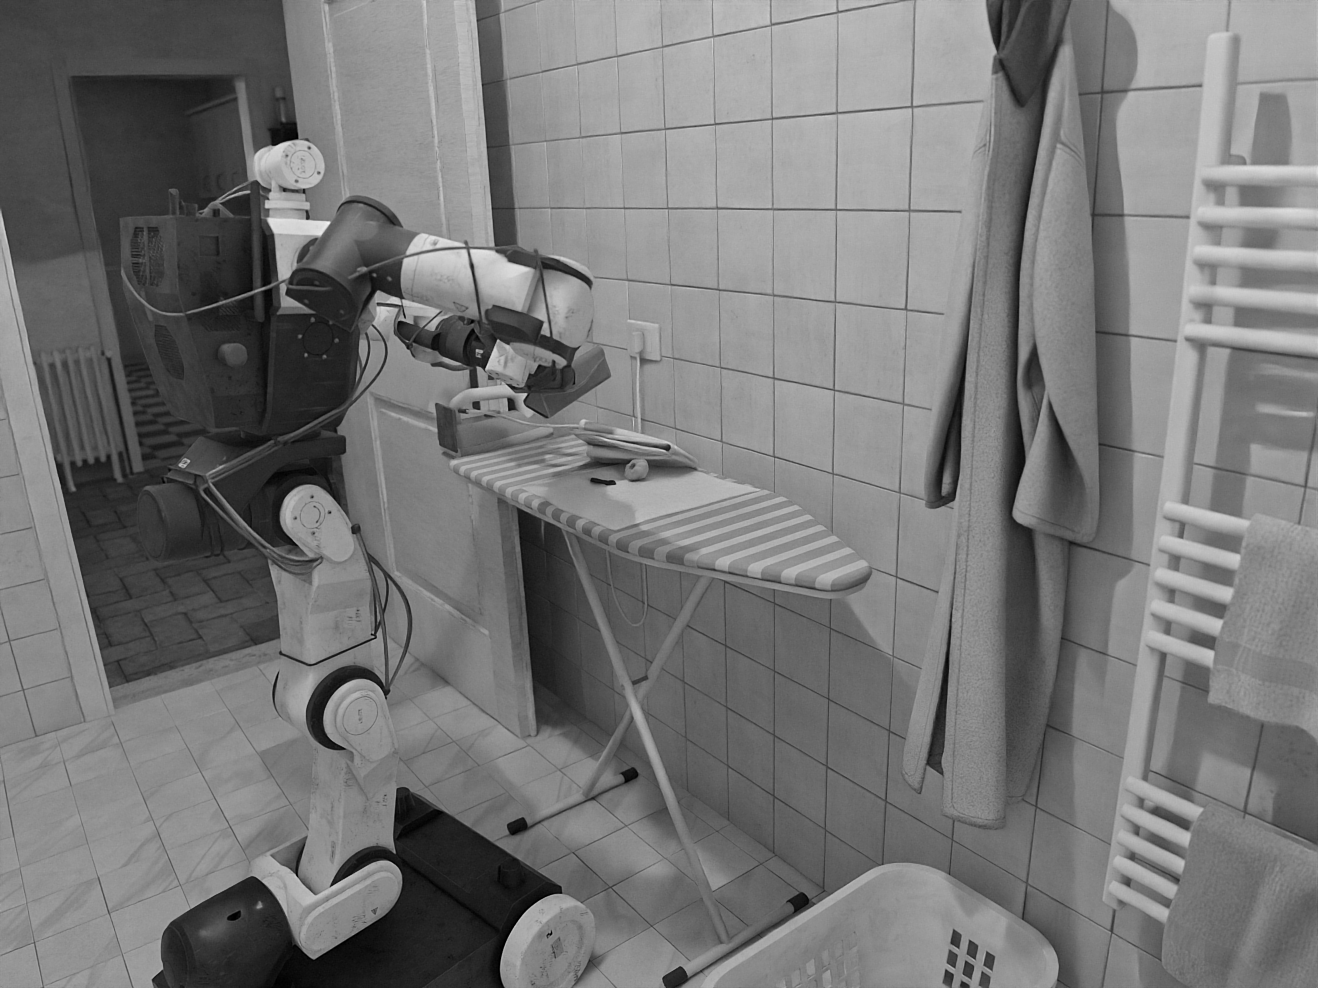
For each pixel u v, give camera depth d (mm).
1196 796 1325
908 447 1610
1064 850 1526
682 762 2389
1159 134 1176
